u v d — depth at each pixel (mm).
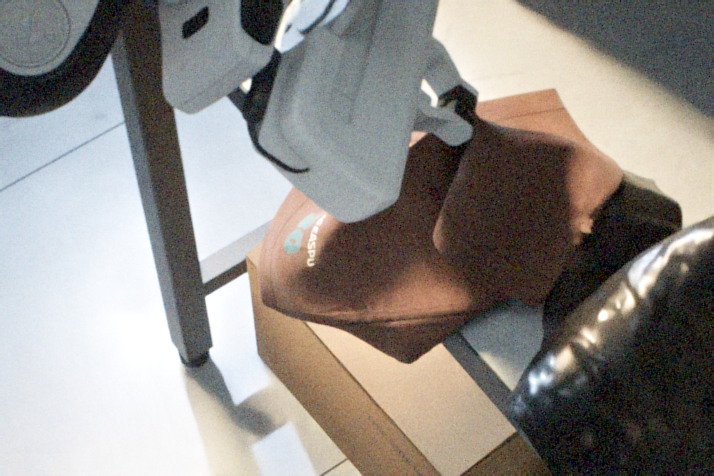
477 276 850
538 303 859
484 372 863
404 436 1554
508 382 851
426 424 1546
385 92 752
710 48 966
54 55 666
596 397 775
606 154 905
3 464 1763
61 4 655
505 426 1537
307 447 1781
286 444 1782
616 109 941
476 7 977
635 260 798
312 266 884
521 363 857
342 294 884
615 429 785
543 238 854
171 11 718
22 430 1784
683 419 796
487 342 862
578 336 781
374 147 737
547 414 774
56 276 1881
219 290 1876
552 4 980
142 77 1336
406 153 753
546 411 774
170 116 1407
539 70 954
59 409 1797
